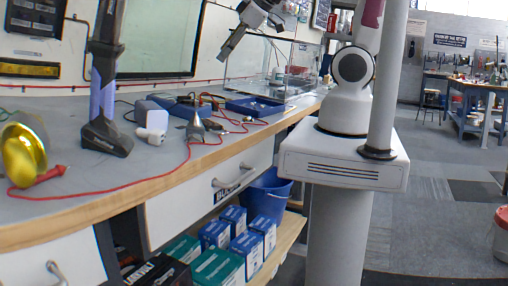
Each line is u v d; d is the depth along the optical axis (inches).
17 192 4.62
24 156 5.45
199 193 17.86
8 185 4.35
